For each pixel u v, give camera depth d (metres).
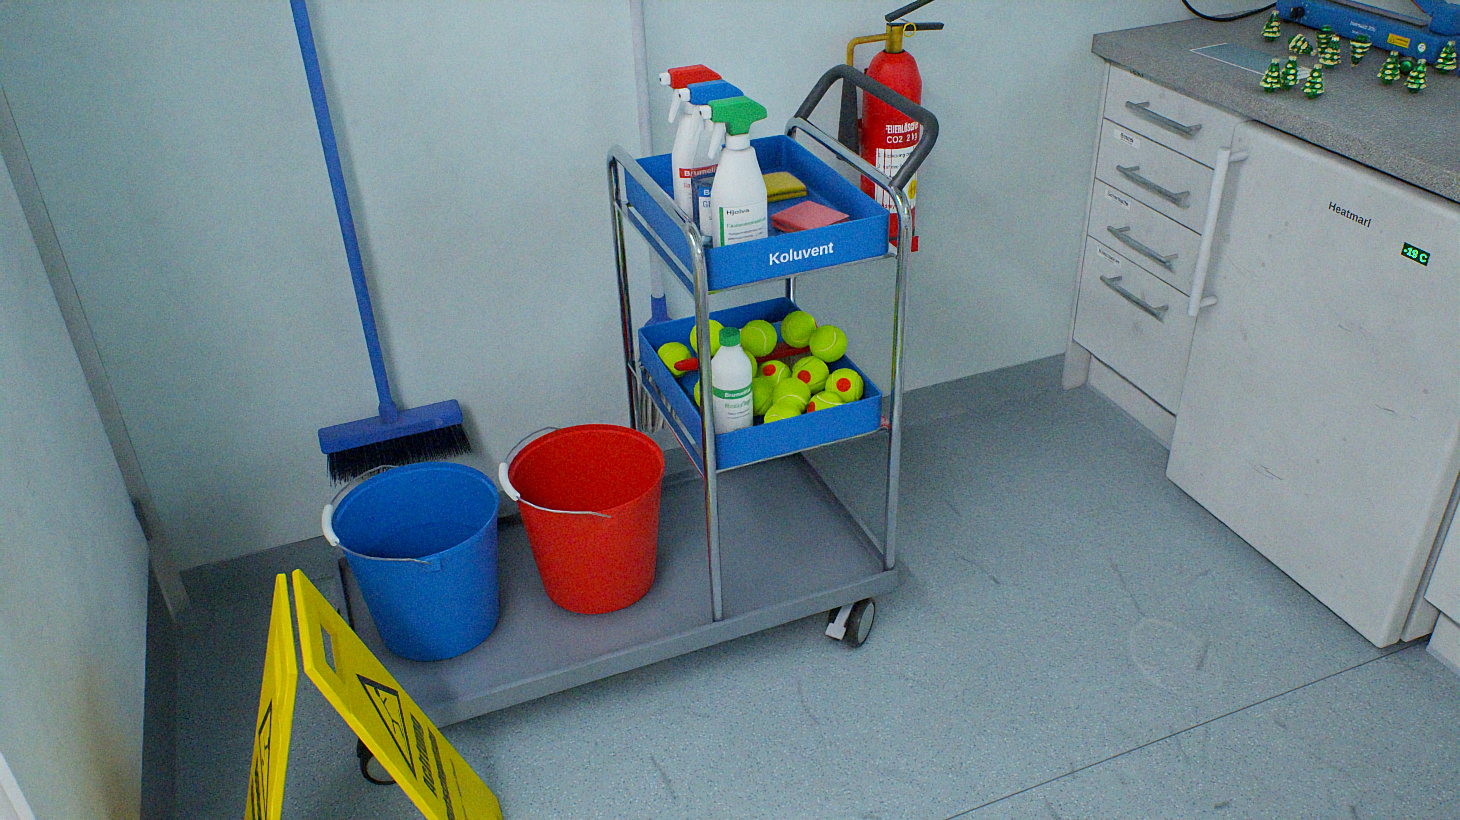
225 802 2.002
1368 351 2.032
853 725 2.103
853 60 2.372
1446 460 1.941
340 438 2.252
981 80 2.507
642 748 2.074
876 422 2.037
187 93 1.948
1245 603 2.339
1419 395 1.956
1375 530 2.106
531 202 2.263
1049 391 3.023
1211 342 2.392
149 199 2.005
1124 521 2.569
